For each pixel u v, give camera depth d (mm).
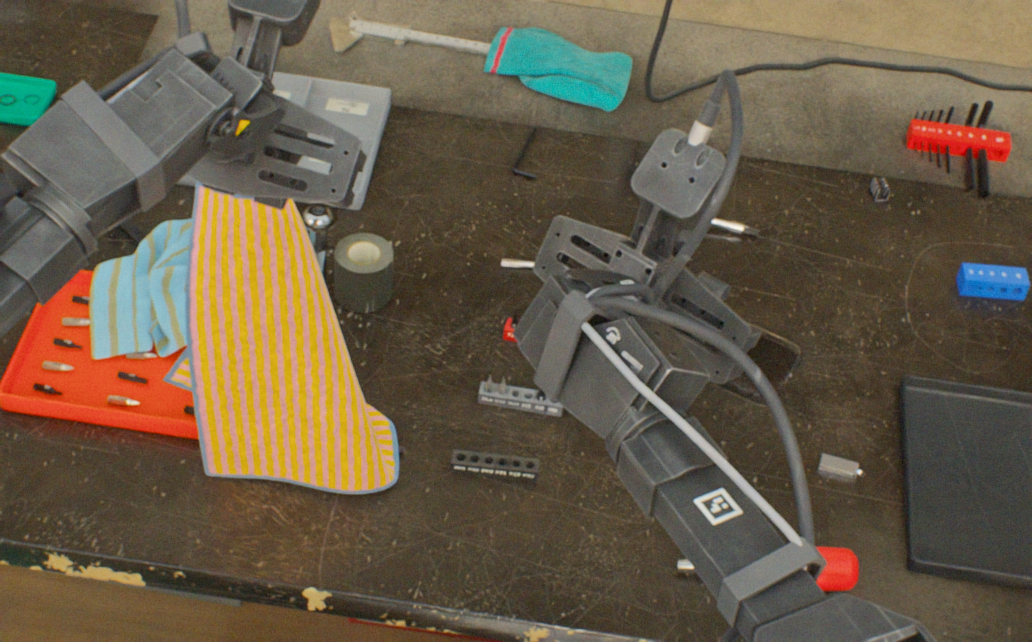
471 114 1683
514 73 1719
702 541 859
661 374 901
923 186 1661
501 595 1283
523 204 1595
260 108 988
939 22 1793
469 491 1350
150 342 1420
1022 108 1763
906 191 1654
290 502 1328
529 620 1269
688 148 1022
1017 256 1600
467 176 1617
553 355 951
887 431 1431
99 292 1448
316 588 1274
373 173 1609
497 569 1299
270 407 1283
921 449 1416
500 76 1730
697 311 1072
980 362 1497
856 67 1789
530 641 1283
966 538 1353
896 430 1433
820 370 1475
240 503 1324
